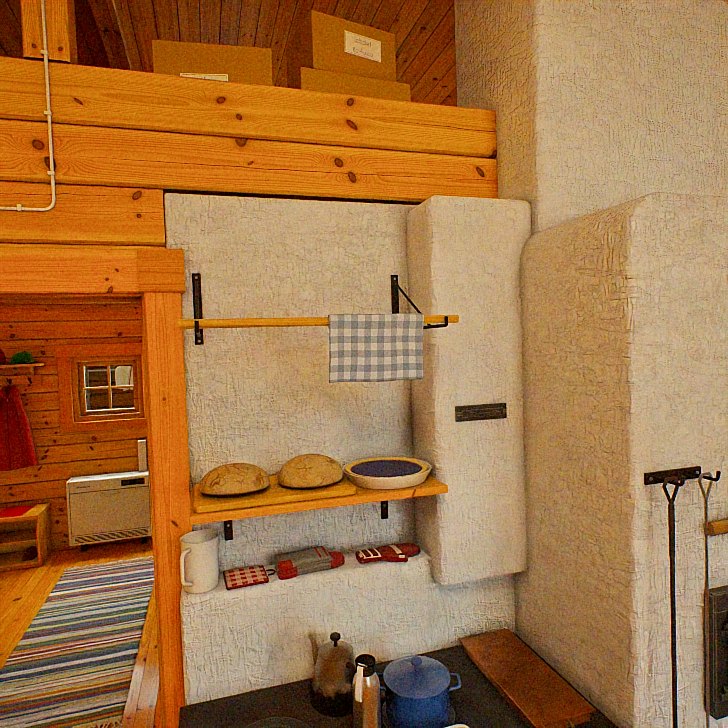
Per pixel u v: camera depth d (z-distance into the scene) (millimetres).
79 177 1436
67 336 4833
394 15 3670
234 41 3619
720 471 1191
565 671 1496
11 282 1381
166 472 1507
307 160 1617
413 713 1289
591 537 1370
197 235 1530
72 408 4846
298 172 1610
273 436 1613
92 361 4946
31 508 4662
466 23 1970
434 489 1468
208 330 1548
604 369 1299
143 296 1491
